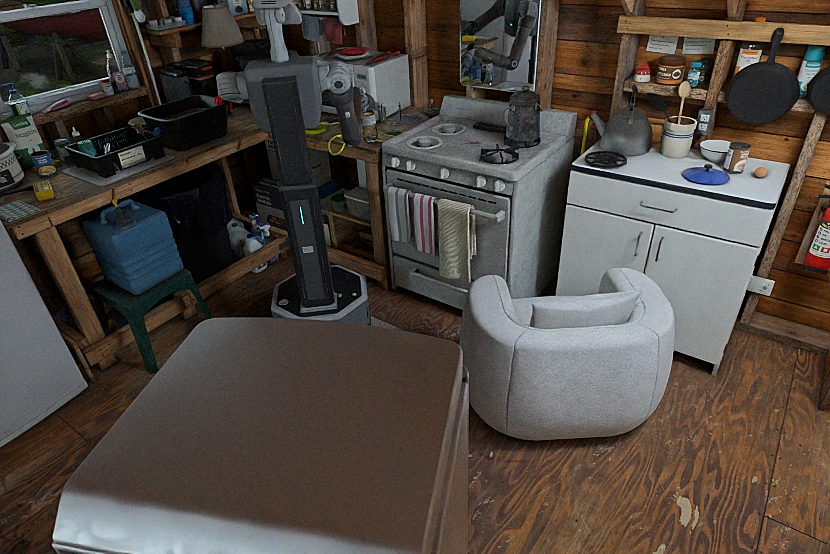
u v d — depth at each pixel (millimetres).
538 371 1992
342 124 2491
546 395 2035
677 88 2436
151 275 2665
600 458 2197
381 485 1025
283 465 1074
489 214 2459
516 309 2517
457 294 2910
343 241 3451
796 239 2578
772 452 2180
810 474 2090
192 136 2865
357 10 3229
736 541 1888
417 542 930
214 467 1078
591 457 2204
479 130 2857
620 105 2619
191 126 2835
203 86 3174
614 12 2573
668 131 2386
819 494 2019
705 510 1989
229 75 2241
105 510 1035
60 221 2413
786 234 2593
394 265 3099
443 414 1162
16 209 2343
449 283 2906
